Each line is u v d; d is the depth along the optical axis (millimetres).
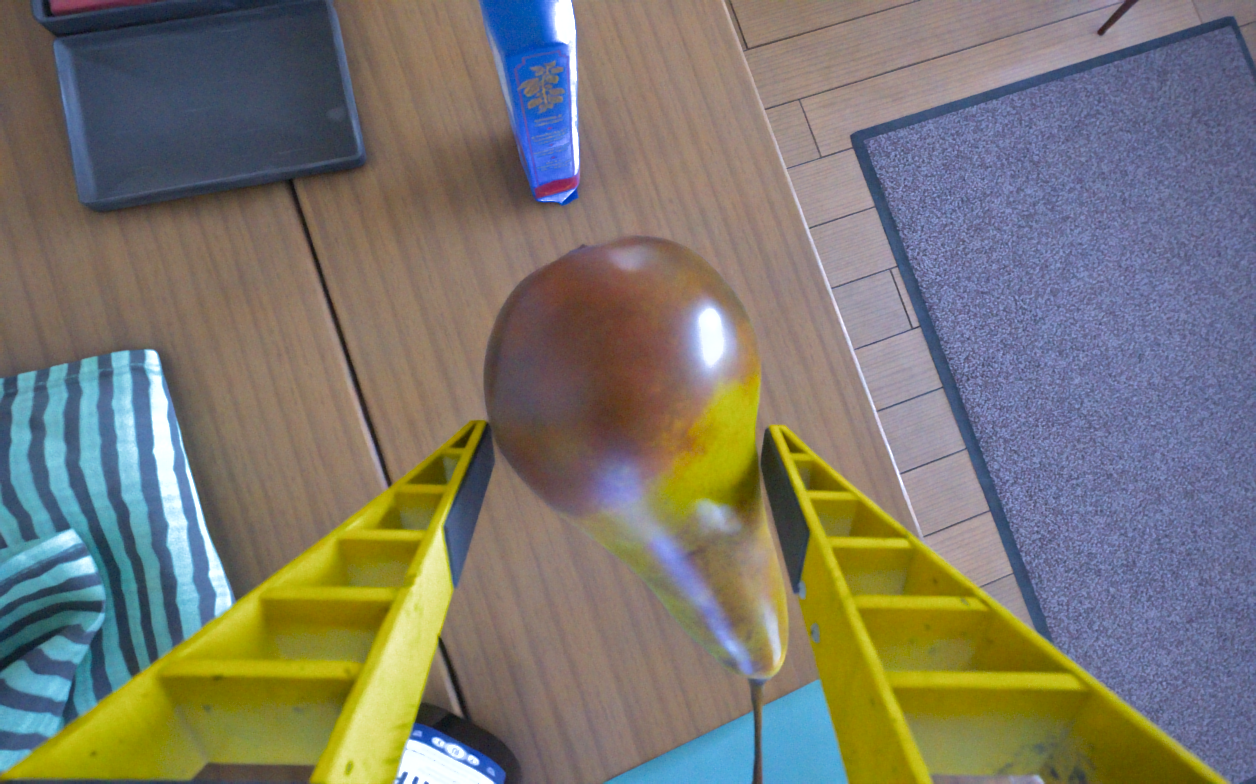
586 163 268
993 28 1299
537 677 248
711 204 271
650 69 274
